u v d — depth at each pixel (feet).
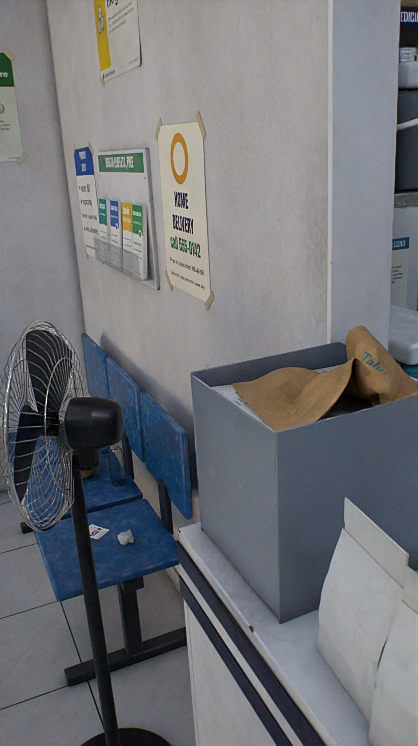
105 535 6.323
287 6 3.365
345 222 3.337
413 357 4.003
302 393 2.918
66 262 9.470
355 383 2.713
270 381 3.001
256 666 2.655
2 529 9.001
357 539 2.309
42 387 4.104
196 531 3.389
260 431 2.511
